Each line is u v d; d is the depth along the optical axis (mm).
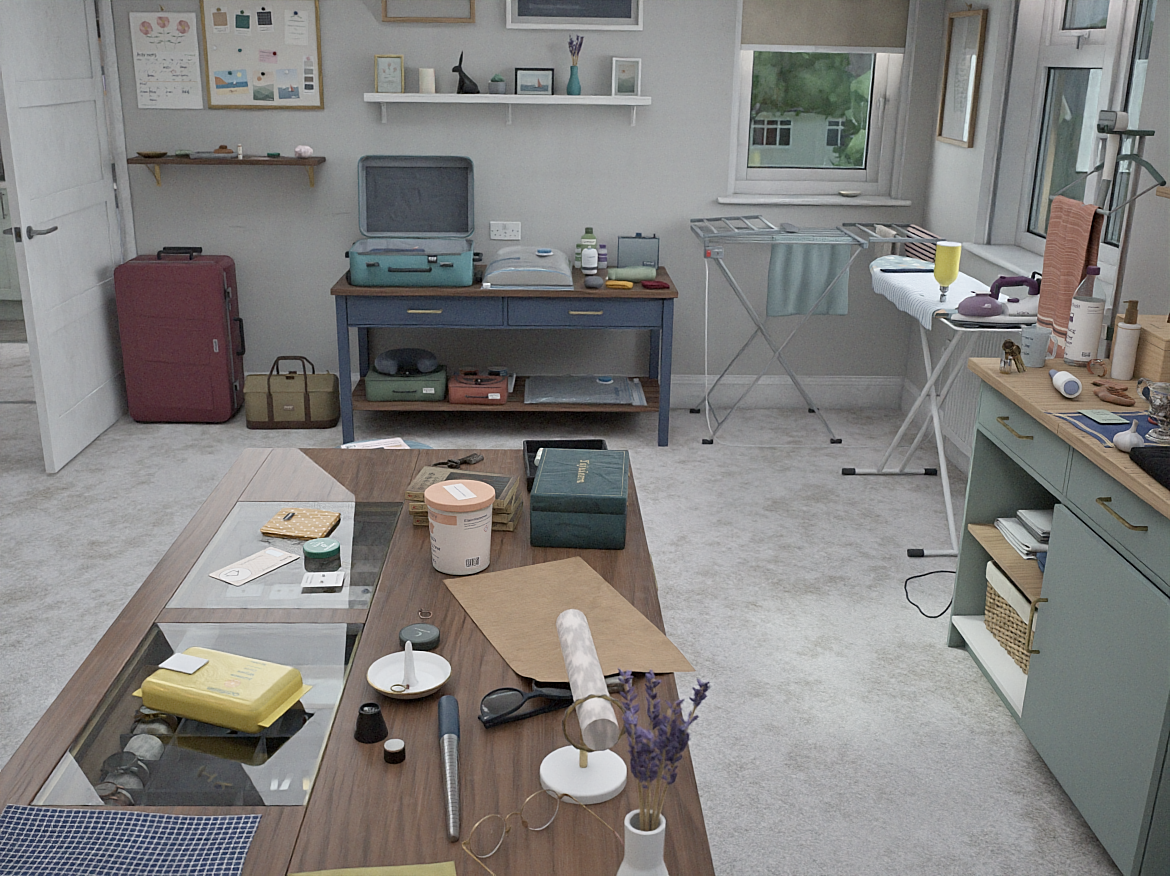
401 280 4943
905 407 5720
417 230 5307
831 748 2938
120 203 5366
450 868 1155
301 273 5510
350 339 5621
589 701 1178
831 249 5063
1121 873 2490
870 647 3448
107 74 5181
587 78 5265
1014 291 4430
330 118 5285
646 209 5464
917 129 5382
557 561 1862
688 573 3925
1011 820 2664
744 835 2603
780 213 5489
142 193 5366
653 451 5131
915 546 4170
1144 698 2274
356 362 5659
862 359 5734
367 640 1604
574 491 1904
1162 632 2209
